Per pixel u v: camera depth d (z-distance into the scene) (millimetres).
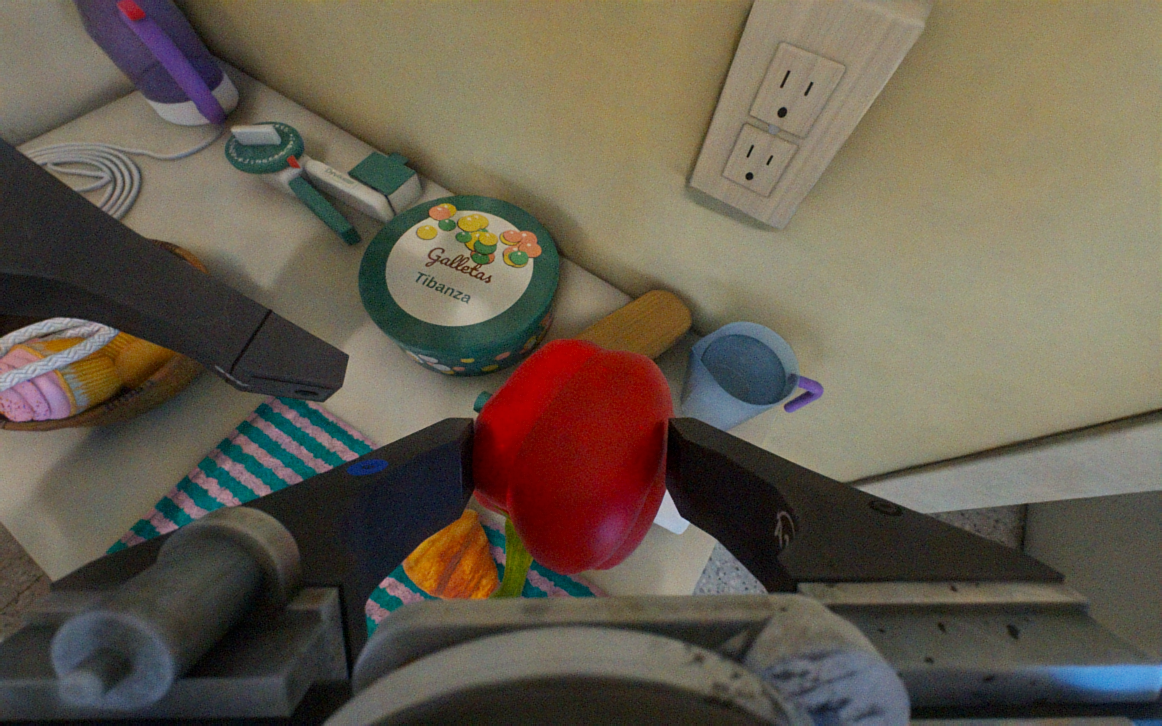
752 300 366
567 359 144
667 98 272
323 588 57
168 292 84
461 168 473
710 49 236
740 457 103
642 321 392
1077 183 191
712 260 357
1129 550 956
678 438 123
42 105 515
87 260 77
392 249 385
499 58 326
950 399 323
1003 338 264
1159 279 199
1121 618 905
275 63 538
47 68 503
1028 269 228
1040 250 218
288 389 104
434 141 464
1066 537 1091
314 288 439
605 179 358
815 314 337
